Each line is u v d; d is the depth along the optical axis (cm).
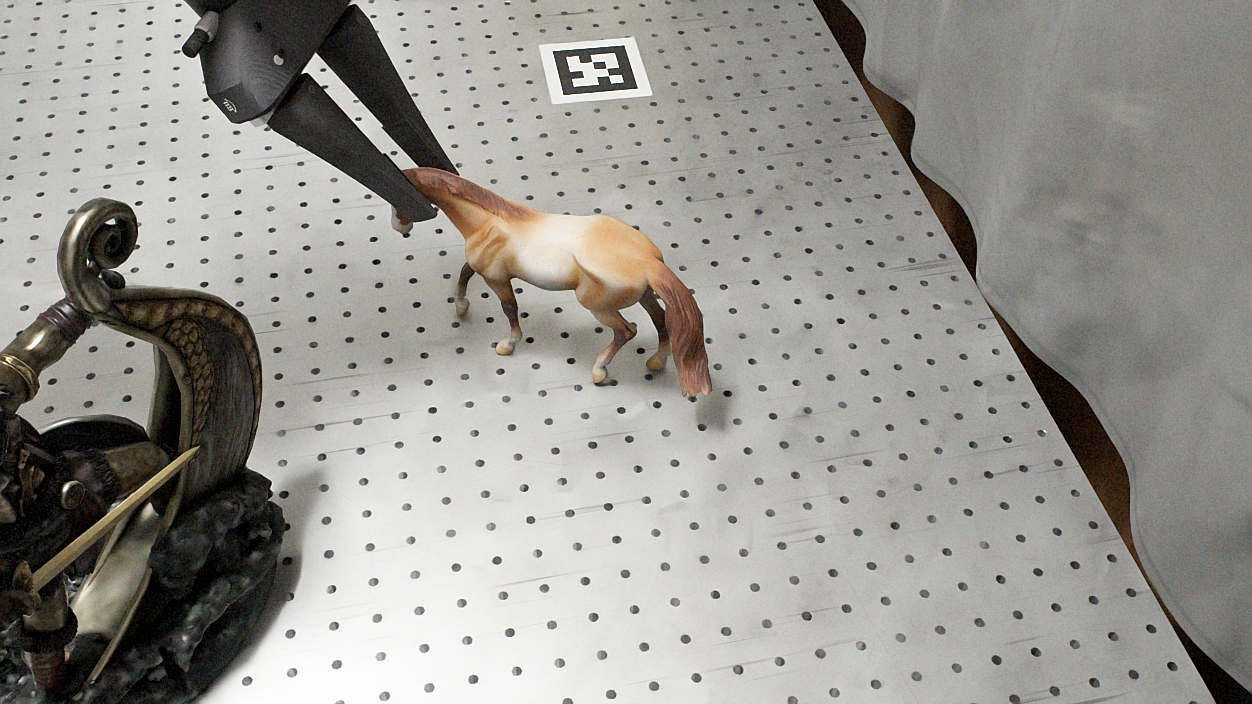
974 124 92.9
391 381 83.8
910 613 73.0
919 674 70.5
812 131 103.4
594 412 82.5
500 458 79.7
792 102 105.9
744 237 94.4
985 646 71.7
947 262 93.2
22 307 87.5
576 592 73.3
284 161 98.8
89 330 86.1
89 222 53.8
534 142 101.3
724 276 91.5
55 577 57.9
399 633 71.1
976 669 70.7
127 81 105.2
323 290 89.3
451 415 82.0
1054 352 85.4
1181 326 72.4
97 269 55.5
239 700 68.1
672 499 78.0
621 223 77.0
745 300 89.9
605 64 108.8
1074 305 81.9
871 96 128.5
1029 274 85.2
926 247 94.2
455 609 72.3
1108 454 94.4
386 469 78.9
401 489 77.9
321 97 68.7
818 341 87.4
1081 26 73.8
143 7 112.6
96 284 55.2
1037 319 85.7
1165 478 72.8
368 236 93.2
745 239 94.2
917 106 104.0
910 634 72.1
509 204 76.6
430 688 69.7
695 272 91.7
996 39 87.5
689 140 102.1
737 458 80.3
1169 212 72.0
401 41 110.3
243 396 69.0
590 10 114.8
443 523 76.2
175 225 93.4
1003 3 85.7
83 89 104.3
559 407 82.7
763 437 81.5
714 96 106.2
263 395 82.6
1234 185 65.9
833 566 75.0
